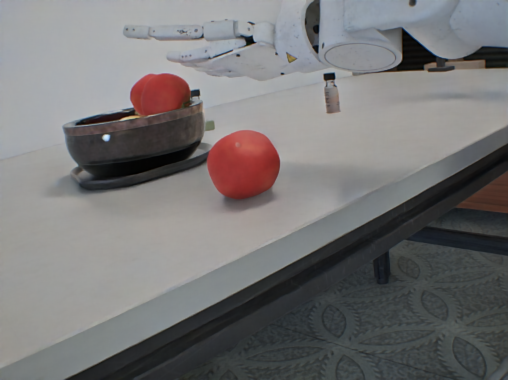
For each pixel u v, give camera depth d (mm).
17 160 1002
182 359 364
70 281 372
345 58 512
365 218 476
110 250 425
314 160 632
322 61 524
